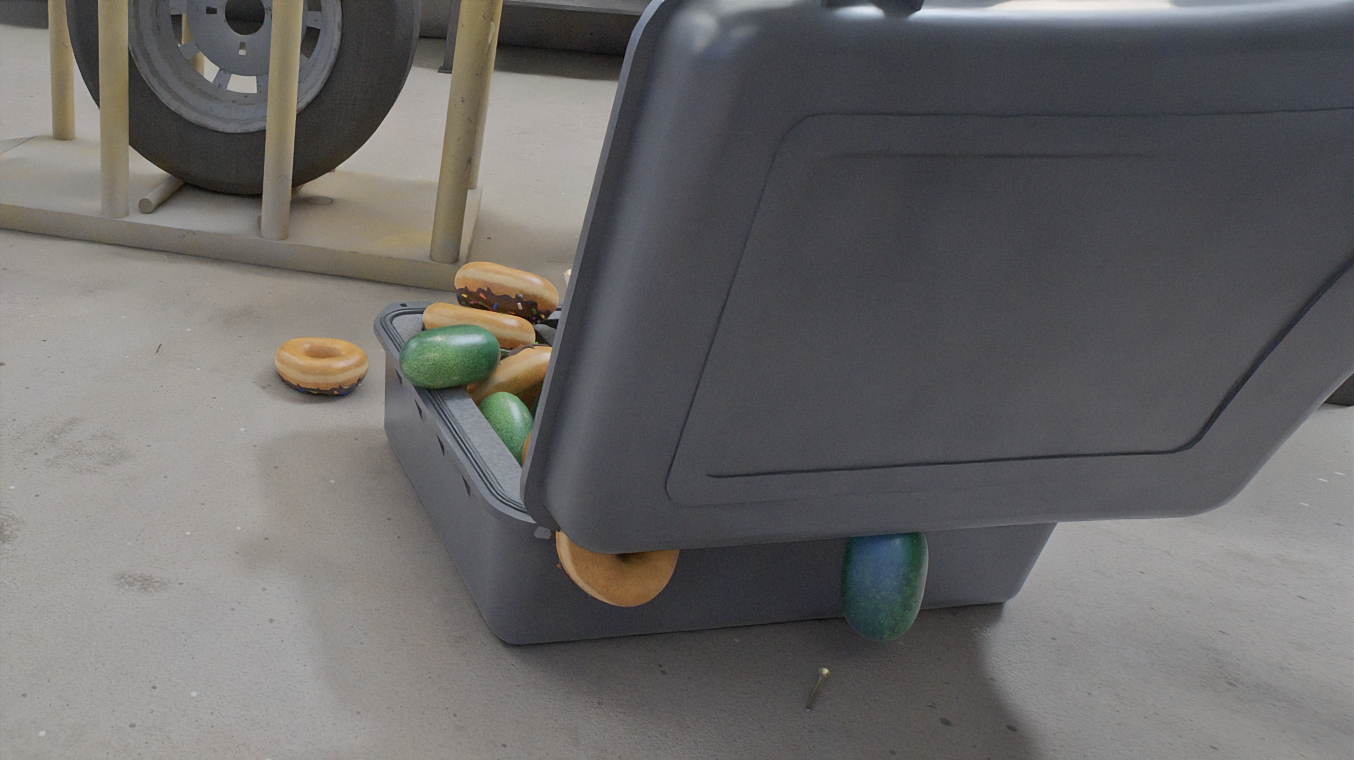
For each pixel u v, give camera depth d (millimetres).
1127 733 765
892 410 632
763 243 551
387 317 1023
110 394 1134
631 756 715
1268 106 563
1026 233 580
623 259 573
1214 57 541
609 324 590
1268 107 563
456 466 840
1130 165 568
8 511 931
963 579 845
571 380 633
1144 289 617
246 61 1622
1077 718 773
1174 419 678
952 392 634
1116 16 533
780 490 648
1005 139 543
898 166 543
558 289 1483
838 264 569
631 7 2798
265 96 1624
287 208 1477
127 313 1329
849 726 750
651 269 557
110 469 1001
